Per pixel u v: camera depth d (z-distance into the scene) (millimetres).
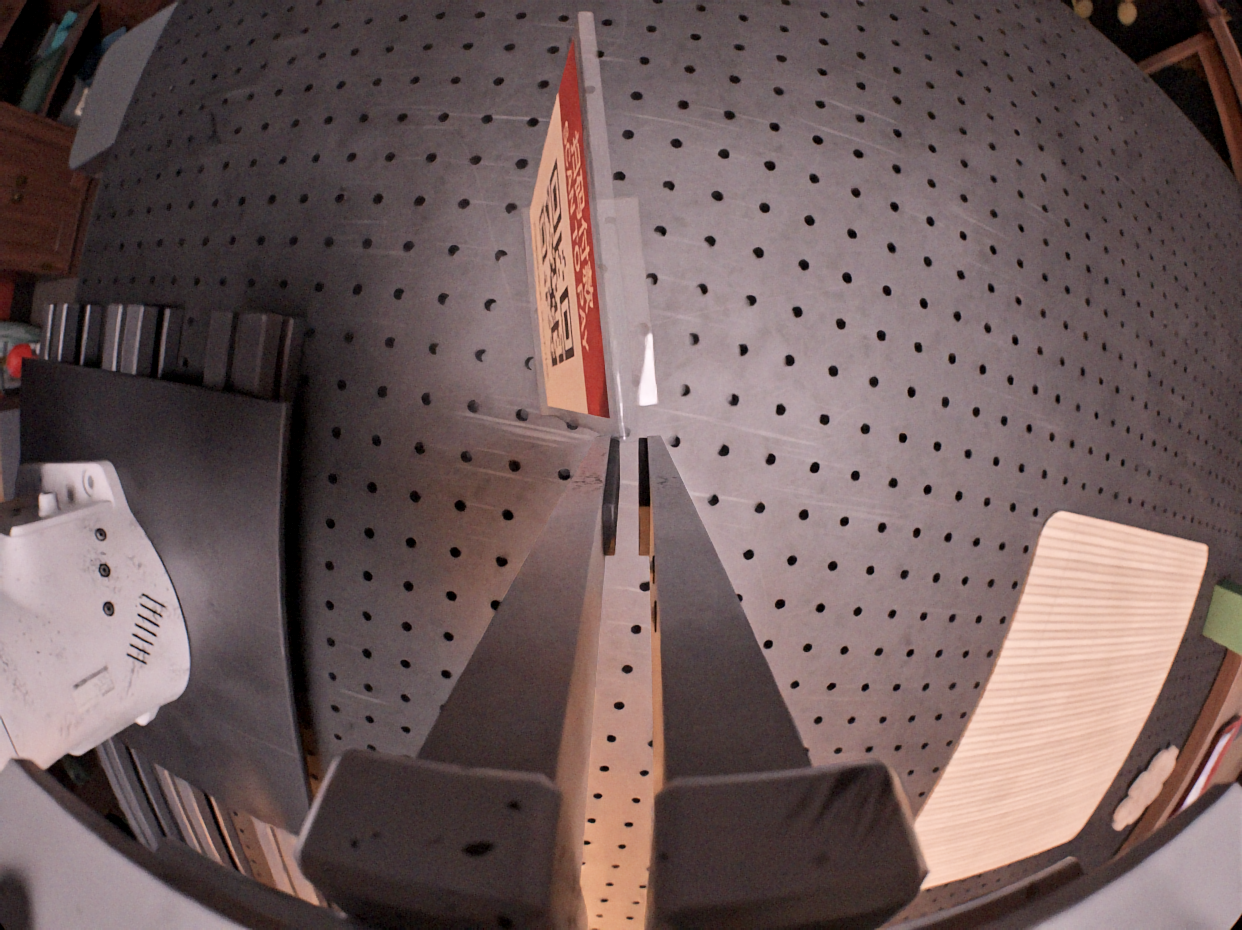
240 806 244
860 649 279
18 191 613
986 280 248
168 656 208
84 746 150
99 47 742
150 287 238
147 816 268
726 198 242
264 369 215
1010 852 323
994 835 315
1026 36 217
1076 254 245
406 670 275
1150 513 274
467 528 264
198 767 239
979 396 258
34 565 135
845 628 276
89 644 153
